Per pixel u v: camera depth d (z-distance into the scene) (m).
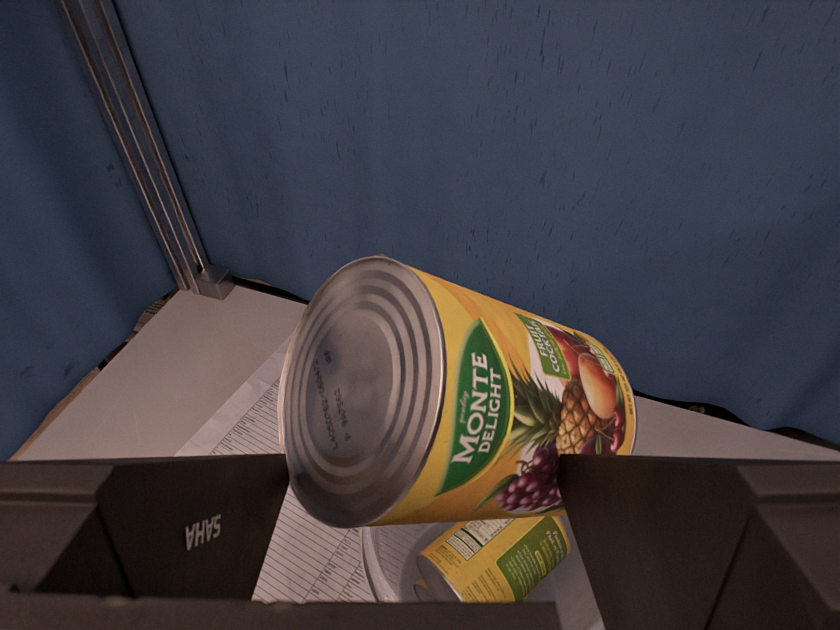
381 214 0.617
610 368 0.186
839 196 0.430
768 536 0.060
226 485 0.107
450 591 0.382
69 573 0.059
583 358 0.174
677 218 0.498
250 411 0.657
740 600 0.065
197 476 0.093
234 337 0.743
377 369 0.139
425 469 0.122
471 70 0.466
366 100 0.522
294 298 0.975
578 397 0.161
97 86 0.576
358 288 0.154
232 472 0.111
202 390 0.680
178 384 0.687
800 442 0.616
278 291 0.989
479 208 0.567
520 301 0.634
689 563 0.078
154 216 0.706
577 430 0.159
